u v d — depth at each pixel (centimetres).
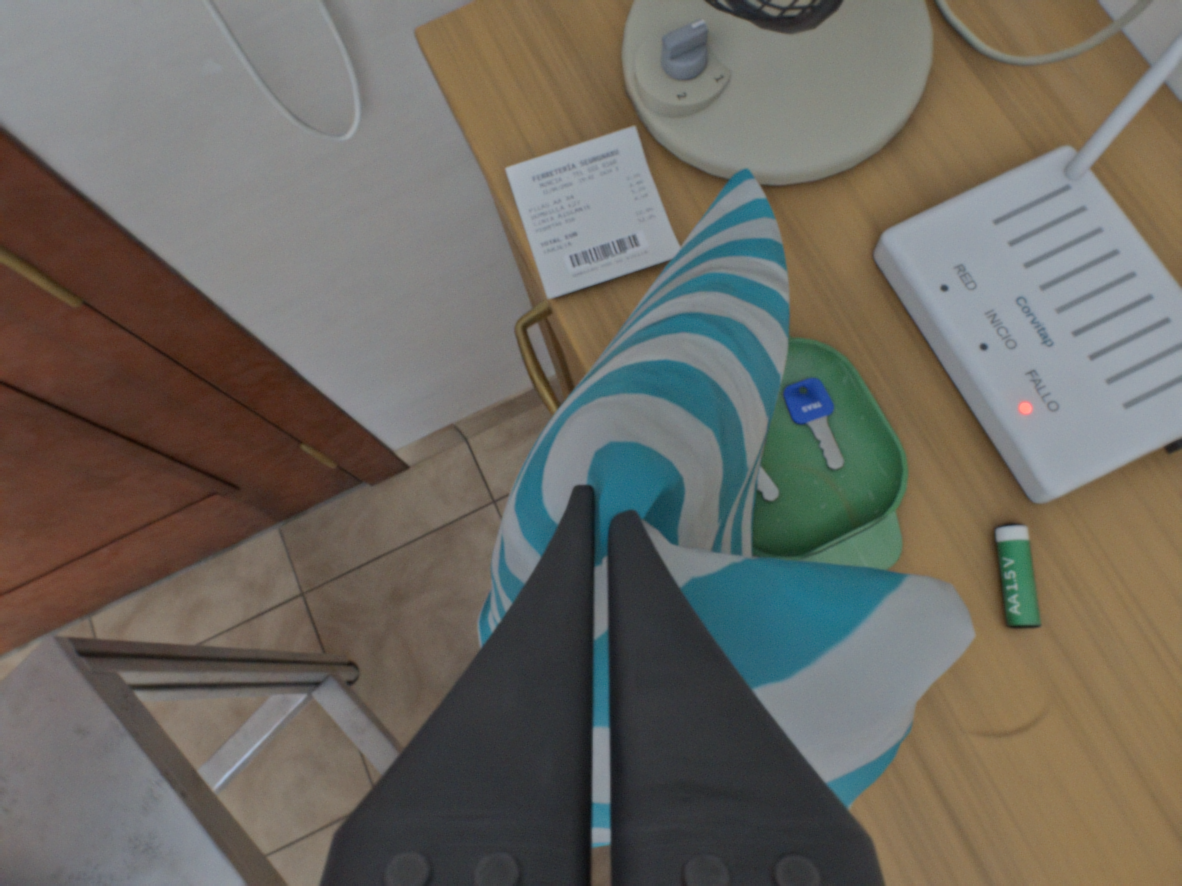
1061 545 41.5
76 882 60.8
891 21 47.2
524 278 81.2
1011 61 46.3
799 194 47.8
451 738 9.2
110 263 65.6
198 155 61.1
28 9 46.7
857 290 46.0
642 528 12.9
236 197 66.5
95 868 61.0
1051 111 47.7
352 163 68.8
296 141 64.0
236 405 95.6
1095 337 41.0
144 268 67.8
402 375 106.8
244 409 97.2
